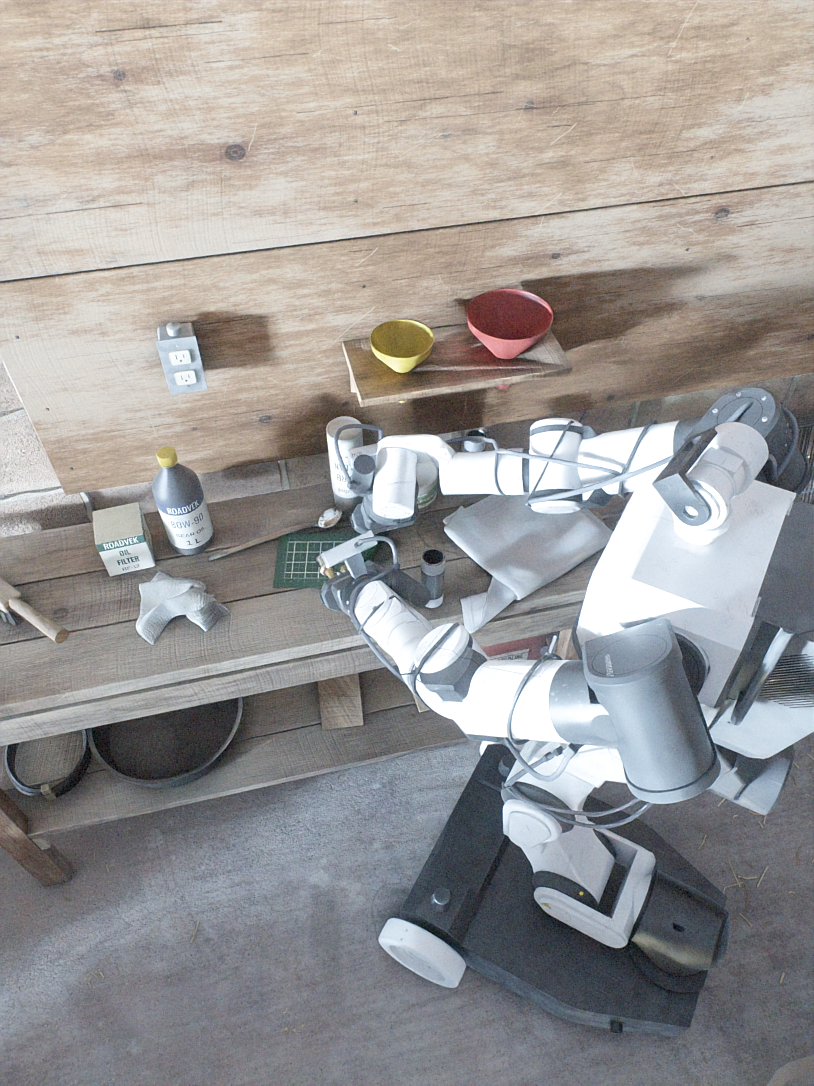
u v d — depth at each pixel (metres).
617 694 0.789
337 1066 1.782
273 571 1.576
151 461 1.602
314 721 1.974
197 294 1.358
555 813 1.429
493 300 1.473
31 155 1.141
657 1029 1.734
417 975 1.897
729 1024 1.836
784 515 0.944
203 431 1.576
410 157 1.269
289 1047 1.805
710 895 1.848
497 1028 1.829
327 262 1.370
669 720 0.792
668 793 0.812
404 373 1.434
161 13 1.052
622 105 1.286
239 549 1.598
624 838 1.780
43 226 1.217
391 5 1.106
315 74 1.148
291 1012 1.848
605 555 0.956
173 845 2.085
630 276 1.539
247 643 1.472
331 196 1.286
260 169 1.229
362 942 1.941
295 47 1.117
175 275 1.324
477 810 1.948
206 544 1.597
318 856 2.069
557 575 1.557
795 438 1.039
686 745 0.801
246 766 1.900
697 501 0.825
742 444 0.858
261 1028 1.828
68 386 1.432
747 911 1.988
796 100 1.350
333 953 1.926
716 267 1.571
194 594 1.456
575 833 1.650
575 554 1.580
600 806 1.978
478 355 1.467
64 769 1.894
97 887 2.019
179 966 1.907
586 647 0.872
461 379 1.424
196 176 1.215
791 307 1.696
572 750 0.876
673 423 1.126
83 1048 1.802
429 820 2.128
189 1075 1.771
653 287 1.571
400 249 1.384
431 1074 1.774
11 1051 1.798
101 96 1.106
